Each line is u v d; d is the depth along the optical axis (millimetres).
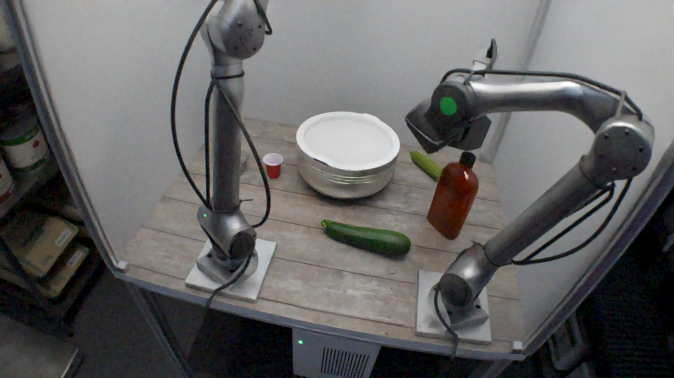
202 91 986
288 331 1249
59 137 489
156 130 800
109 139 641
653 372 904
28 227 1219
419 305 702
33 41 399
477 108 488
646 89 433
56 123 482
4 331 1182
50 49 451
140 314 1450
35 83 431
